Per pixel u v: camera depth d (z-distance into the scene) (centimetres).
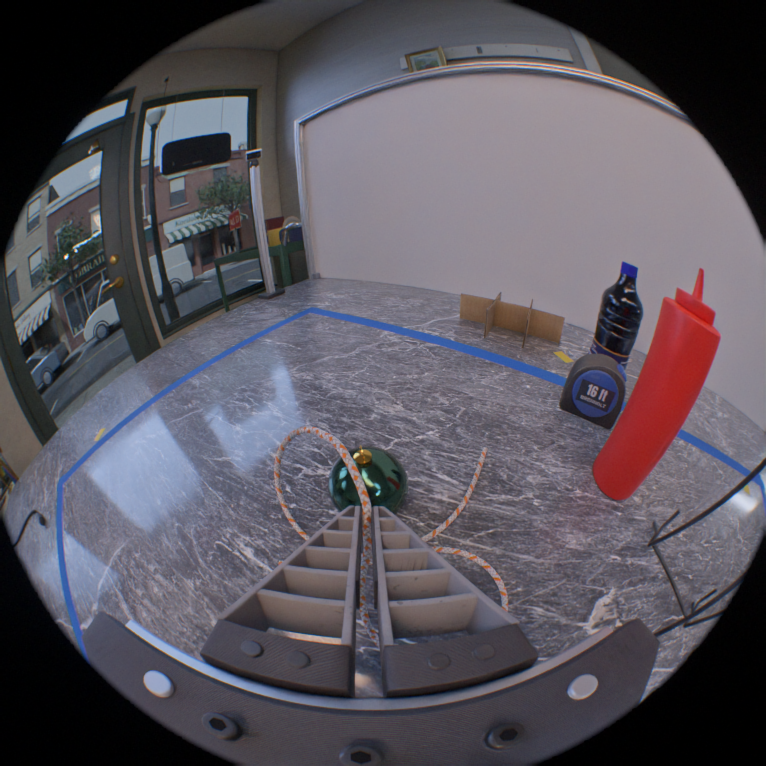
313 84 69.4
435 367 32.1
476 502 17.4
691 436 16.3
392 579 6.0
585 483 16.8
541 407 24.9
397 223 54.7
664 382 9.5
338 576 6.0
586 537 13.0
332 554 7.3
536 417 23.8
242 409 27.5
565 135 21.4
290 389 30.1
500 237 43.2
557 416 23.6
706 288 16.4
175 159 66.6
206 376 34.3
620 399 18.7
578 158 23.2
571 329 41.2
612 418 20.0
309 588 5.9
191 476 19.5
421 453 21.7
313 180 59.4
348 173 52.7
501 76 18.0
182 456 21.5
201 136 69.0
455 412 25.4
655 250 22.8
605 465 15.5
